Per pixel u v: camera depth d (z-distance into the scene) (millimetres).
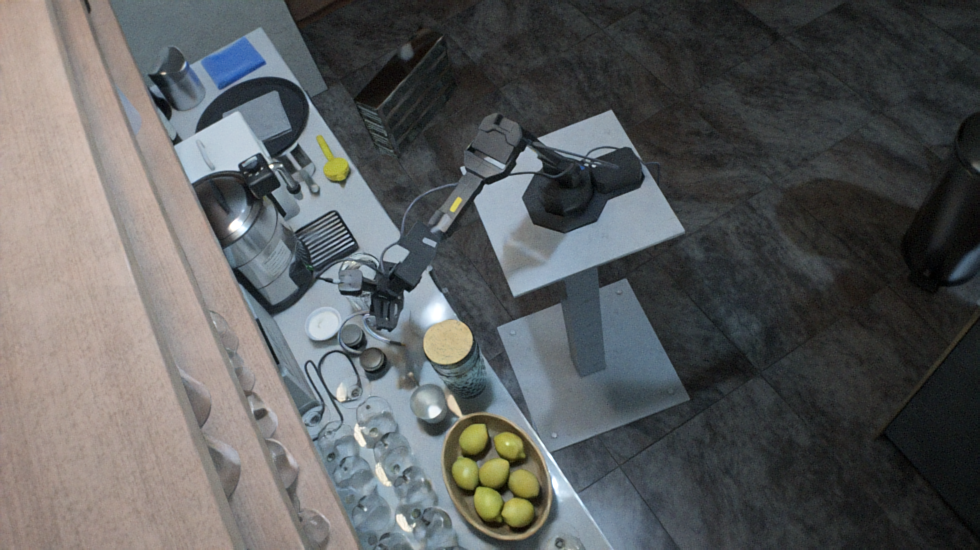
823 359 2532
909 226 2725
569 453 2527
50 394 709
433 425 1600
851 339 2549
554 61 3495
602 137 1882
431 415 1606
